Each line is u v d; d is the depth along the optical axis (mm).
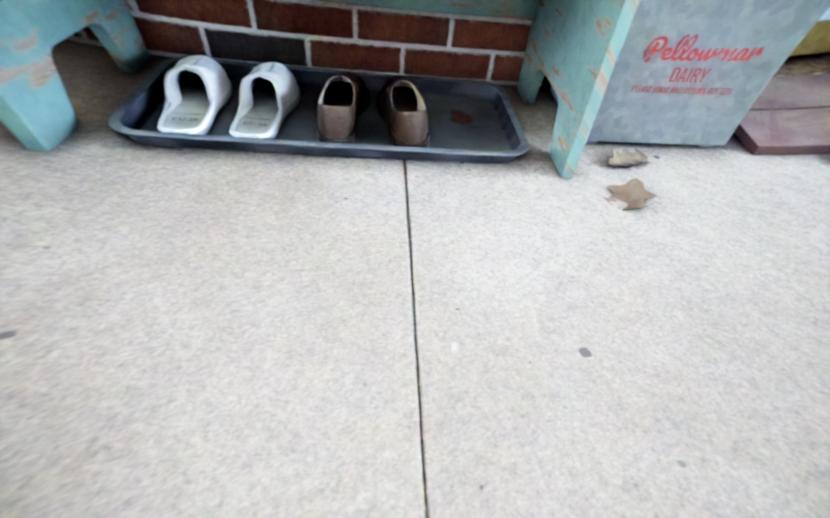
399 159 839
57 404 454
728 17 801
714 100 901
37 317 521
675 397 522
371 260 634
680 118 920
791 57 1229
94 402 456
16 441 434
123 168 729
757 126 1014
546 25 944
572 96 809
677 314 618
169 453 426
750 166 946
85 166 722
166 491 405
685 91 881
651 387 528
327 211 704
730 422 508
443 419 472
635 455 467
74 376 474
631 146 967
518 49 1088
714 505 444
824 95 1105
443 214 730
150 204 673
